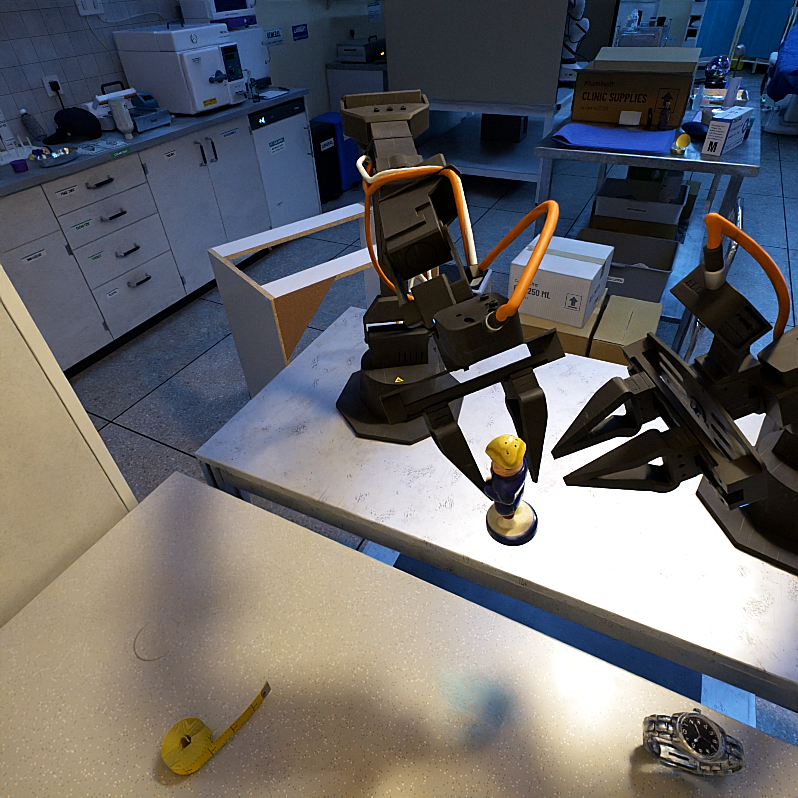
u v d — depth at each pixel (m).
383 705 0.542
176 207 2.748
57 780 0.503
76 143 2.482
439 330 0.341
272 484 0.750
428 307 0.394
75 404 0.655
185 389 2.443
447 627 0.602
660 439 0.357
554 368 0.925
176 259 2.836
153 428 2.241
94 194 2.348
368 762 0.503
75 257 2.349
